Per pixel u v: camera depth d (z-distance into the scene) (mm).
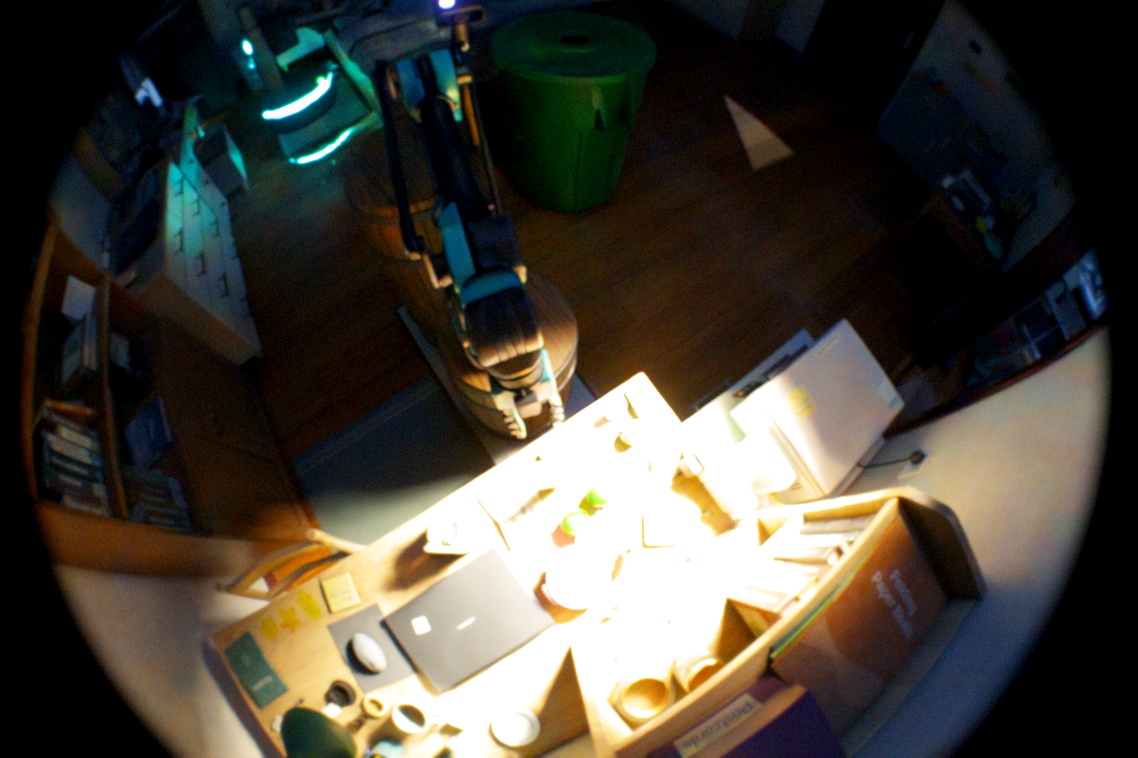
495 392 552
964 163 1604
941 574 389
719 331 1954
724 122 2530
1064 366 451
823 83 2939
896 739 245
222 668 837
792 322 1991
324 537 823
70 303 638
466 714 754
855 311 2040
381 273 2005
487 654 804
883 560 389
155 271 1018
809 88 2860
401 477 1670
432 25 1961
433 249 1051
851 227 2263
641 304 1986
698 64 2815
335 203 2170
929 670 306
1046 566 233
